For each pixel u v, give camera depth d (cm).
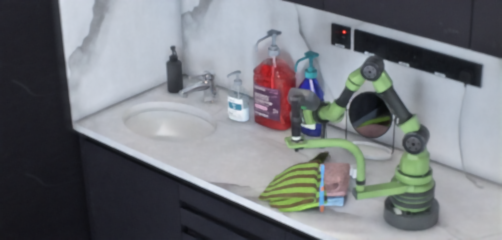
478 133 312.3
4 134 343.1
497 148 308.9
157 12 383.9
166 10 387.4
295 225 298.6
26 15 335.5
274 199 306.9
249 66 377.2
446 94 316.0
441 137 323.8
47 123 357.5
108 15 364.4
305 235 304.8
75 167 374.9
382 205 304.3
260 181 321.0
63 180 371.8
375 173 323.6
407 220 288.2
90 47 362.1
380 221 295.6
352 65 340.4
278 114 351.7
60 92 358.1
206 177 324.6
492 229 288.6
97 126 363.0
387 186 286.2
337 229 292.3
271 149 341.9
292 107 270.7
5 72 335.6
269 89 349.2
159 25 386.9
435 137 325.6
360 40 332.6
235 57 381.0
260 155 338.0
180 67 385.4
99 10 360.1
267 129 356.7
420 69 318.9
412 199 287.0
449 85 313.9
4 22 329.0
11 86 339.5
